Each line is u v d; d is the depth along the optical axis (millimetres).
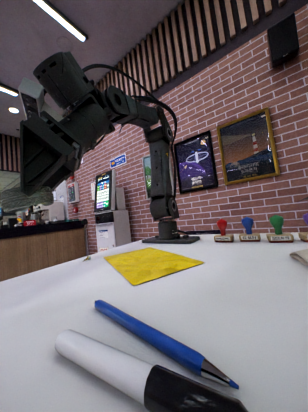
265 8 1431
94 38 2188
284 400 77
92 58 2453
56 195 3980
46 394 92
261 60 1485
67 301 202
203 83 1804
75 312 174
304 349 101
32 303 207
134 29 2138
